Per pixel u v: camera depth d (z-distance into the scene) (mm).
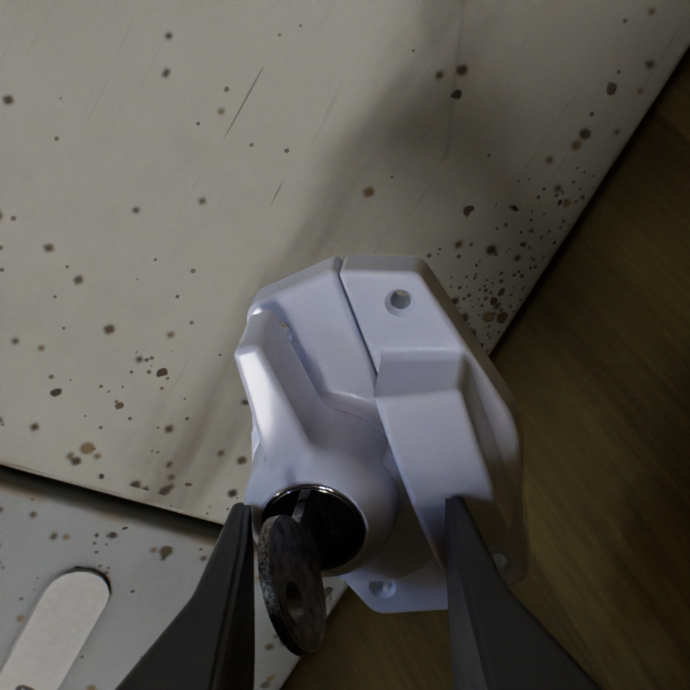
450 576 243
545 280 372
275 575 226
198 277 338
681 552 304
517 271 365
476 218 353
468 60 330
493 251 360
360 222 344
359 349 258
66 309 332
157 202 325
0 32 294
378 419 262
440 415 246
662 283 334
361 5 315
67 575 365
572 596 328
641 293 339
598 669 314
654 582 308
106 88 307
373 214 344
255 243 338
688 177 338
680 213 336
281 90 320
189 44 308
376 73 325
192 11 304
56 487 358
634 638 308
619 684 307
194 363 350
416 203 346
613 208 358
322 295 254
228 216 332
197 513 375
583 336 353
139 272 333
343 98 326
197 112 317
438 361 254
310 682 406
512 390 370
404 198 344
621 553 319
